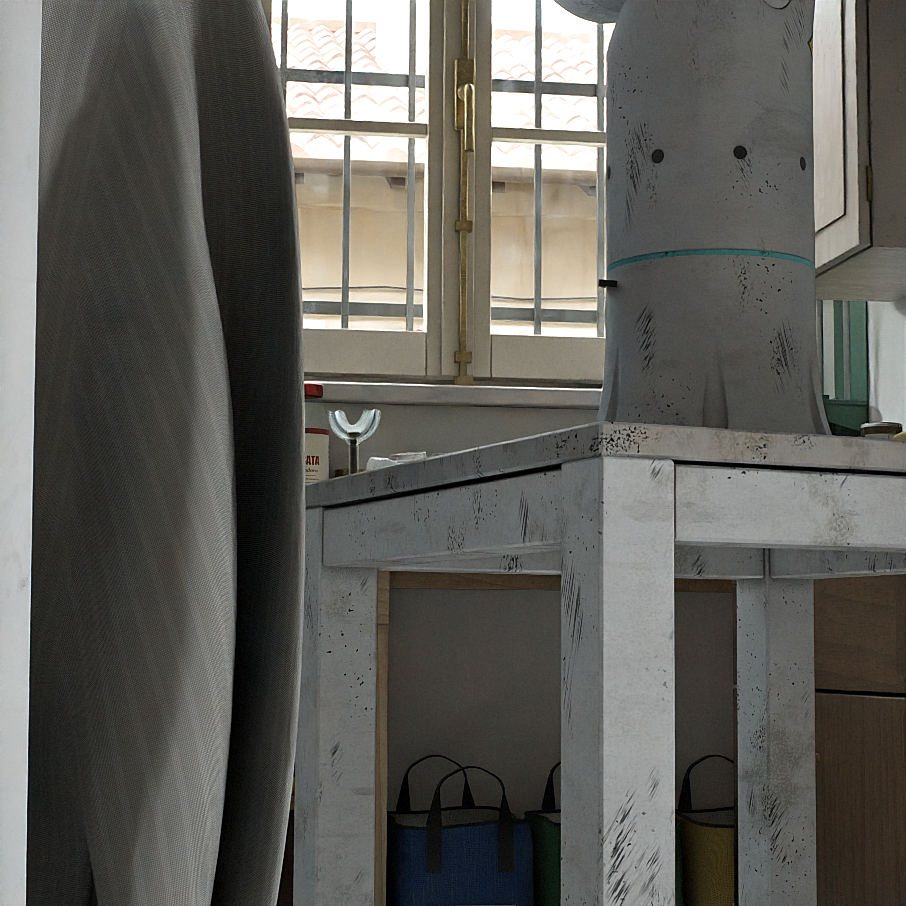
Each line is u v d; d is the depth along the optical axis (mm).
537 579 3181
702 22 1135
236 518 413
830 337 3126
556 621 3210
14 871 143
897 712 2016
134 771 389
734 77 1131
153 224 421
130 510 408
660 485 921
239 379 442
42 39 422
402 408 3206
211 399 411
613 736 899
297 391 416
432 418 3212
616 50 1172
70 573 418
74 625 414
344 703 1232
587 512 918
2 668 140
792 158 1143
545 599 3211
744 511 942
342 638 1236
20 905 144
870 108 2494
